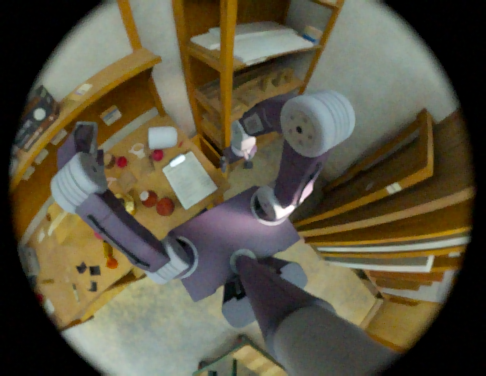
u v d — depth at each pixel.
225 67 0.593
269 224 0.547
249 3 0.668
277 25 0.840
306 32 0.798
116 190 0.823
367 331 1.166
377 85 0.812
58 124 0.338
